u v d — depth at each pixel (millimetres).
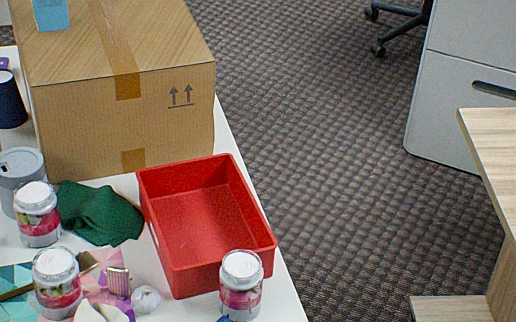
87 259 1506
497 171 1748
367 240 2623
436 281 2506
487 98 2677
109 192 1618
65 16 1632
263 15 3660
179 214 1616
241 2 3738
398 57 3446
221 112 1882
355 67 3377
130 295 1455
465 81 2675
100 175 1686
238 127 3039
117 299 1450
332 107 3160
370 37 3557
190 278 1428
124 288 1439
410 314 2377
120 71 1549
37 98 1520
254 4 3729
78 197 1633
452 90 2716
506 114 1903
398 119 3119
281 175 2844
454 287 2491
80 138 1609
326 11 3710
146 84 1578
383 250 2593
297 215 2696
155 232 1508
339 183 2826
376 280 2496
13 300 1442
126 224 1582
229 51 3427
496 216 2736
